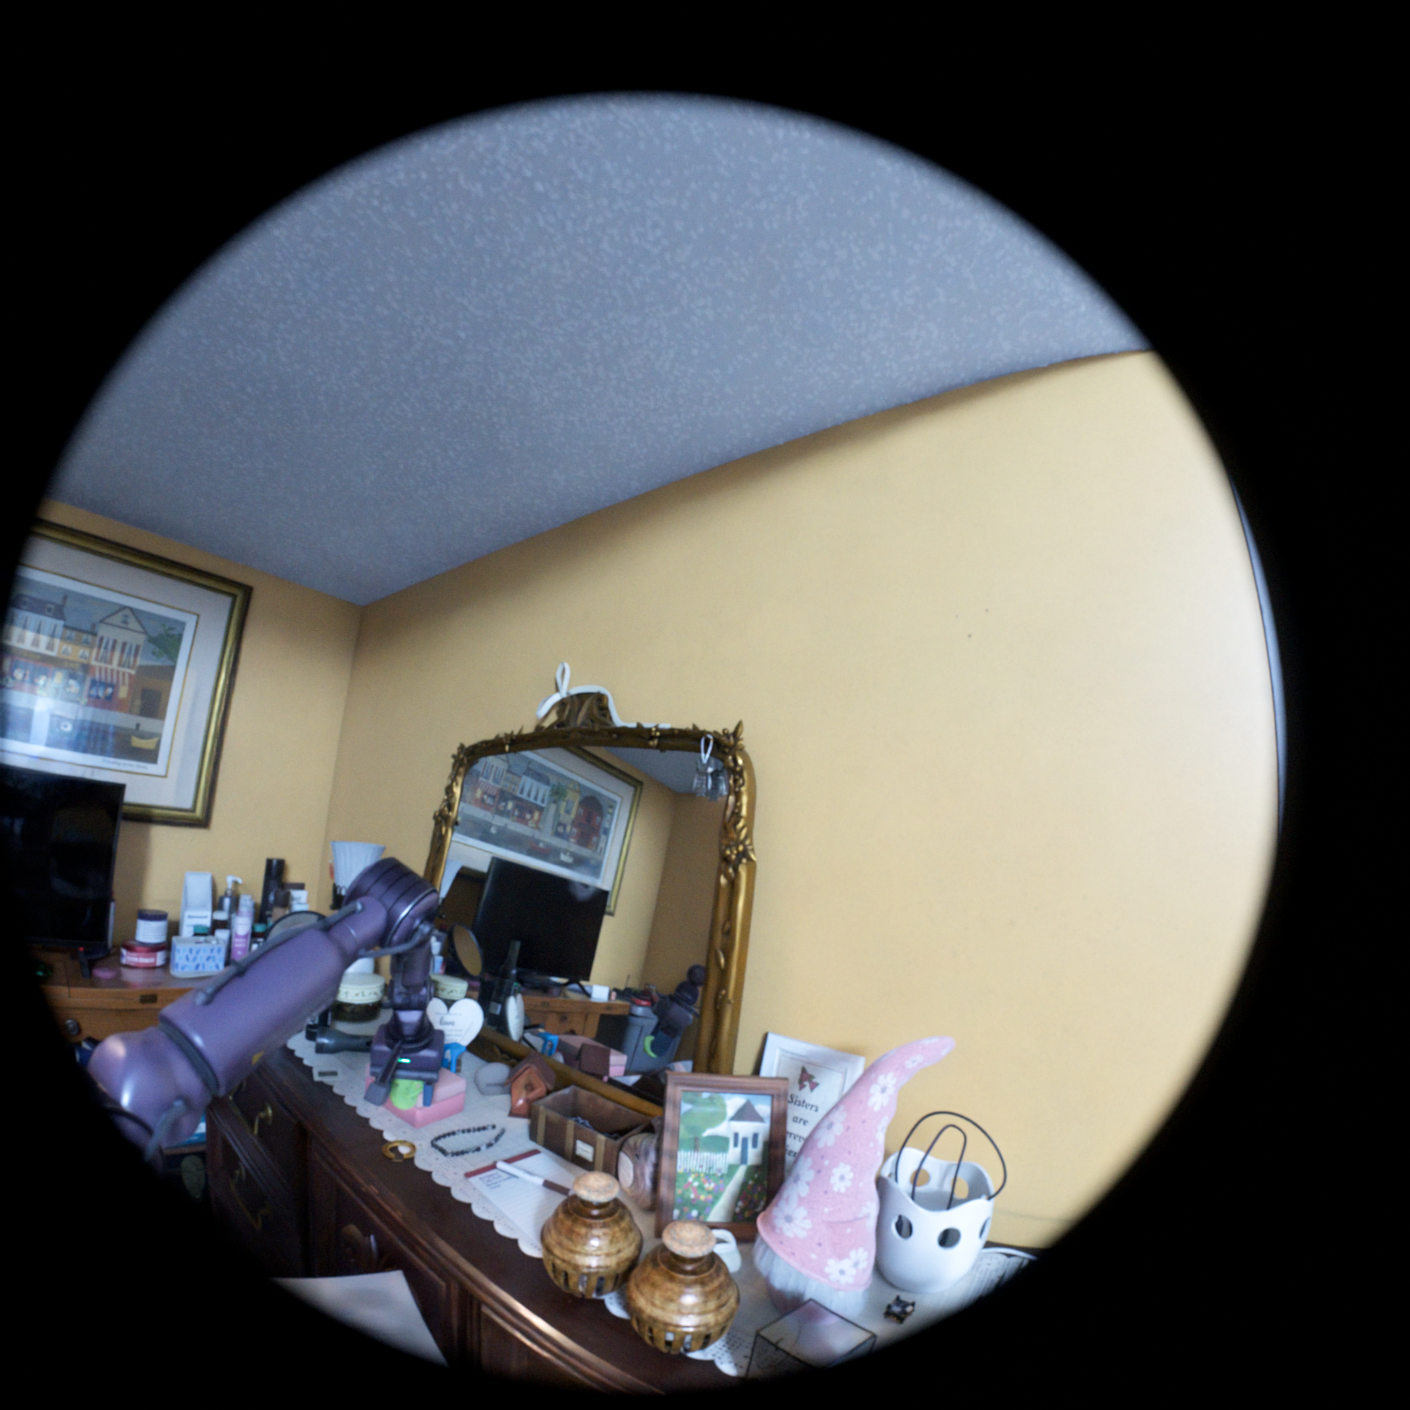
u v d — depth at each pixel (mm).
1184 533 626
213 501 1381
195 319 771
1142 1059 567
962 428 838
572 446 1120
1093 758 668
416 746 1683
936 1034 725
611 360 888
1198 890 568
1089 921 640
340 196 588
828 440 989
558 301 776
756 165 550
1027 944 679
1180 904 578
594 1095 888
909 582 858
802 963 861
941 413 863
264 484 1302
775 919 901
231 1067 317
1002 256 601
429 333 843
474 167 567
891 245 627
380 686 1904
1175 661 621
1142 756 633
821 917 856
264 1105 994
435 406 1019
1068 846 670
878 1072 563
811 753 912
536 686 1379
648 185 591
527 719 1378
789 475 1029
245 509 1424
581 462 1171
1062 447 739
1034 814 702
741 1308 509
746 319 782
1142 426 668
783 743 946
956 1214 508
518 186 597
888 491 903
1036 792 705
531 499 1326
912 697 828
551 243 680
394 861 512
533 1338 461
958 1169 599
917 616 843
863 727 867
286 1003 359
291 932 392
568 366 906
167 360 858
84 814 1220
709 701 1054
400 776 1713
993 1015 687
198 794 1651
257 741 1821
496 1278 530
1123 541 676
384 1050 721
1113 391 696
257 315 787
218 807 1717
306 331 830
